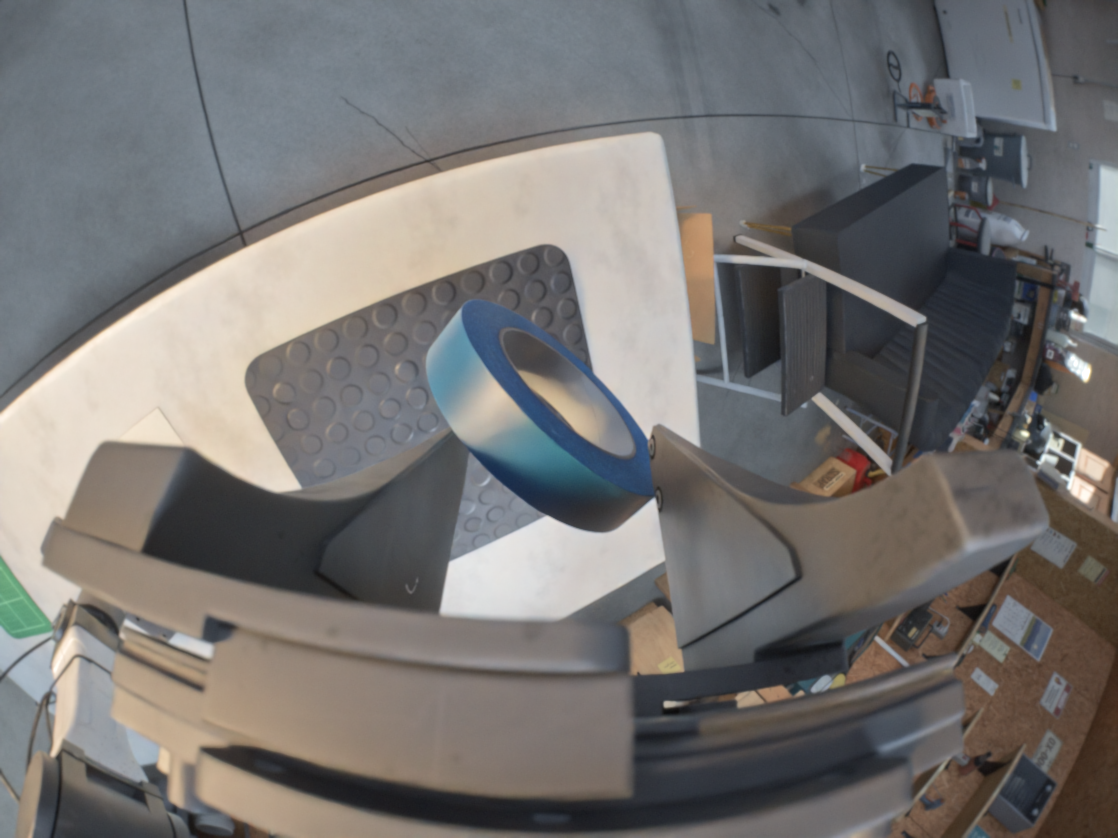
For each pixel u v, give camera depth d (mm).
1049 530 1368
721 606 81
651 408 536
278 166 793
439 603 116
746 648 70
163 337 281
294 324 333
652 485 148
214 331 302
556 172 375
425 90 857
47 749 498
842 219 1065
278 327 328
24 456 228
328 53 719
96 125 507
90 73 429
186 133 649
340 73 755
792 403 1146
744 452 1892
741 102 1199
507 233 382
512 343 175
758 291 1237
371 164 887
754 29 1089
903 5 1285
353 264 337
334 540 60
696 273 1045
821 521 50
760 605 66
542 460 119
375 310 357
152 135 605
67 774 70
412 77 830
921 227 1206
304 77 723
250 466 358
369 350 368
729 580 78
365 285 348
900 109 1559
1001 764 801
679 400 551
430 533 108
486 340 137
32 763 61
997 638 1399
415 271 362
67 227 567
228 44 595
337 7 667
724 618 79
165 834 93
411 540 94
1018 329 2260
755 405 1799
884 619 52
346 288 342
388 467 94
